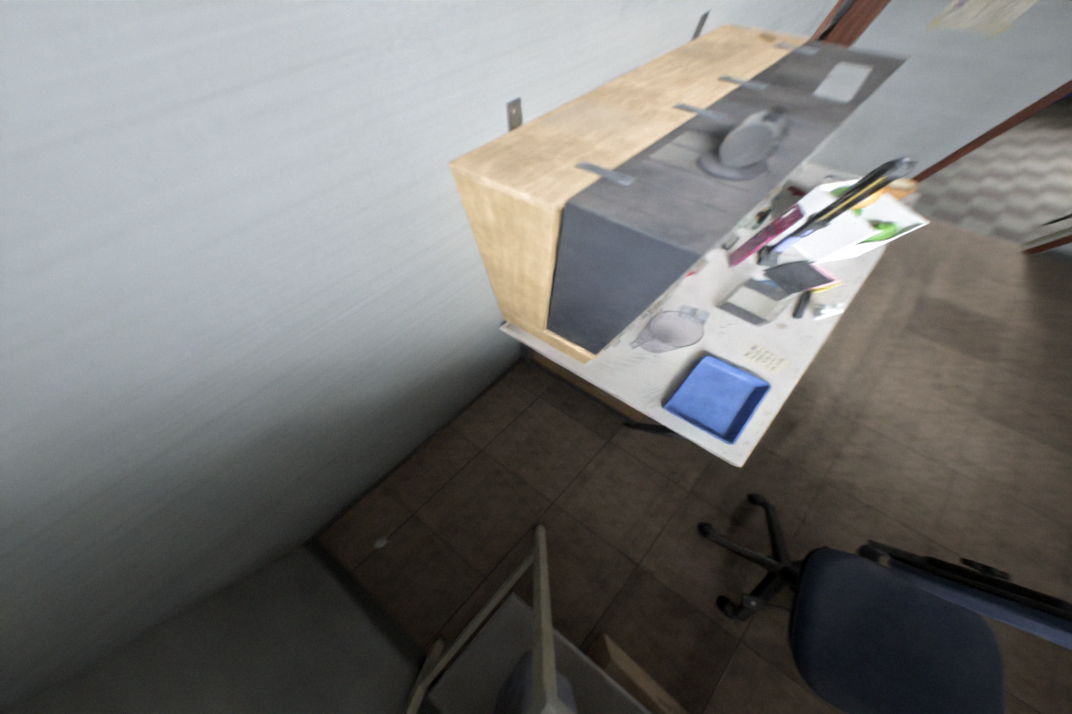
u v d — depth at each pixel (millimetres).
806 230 706
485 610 886
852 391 1376
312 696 706
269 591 860
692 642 969
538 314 551
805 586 725
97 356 201
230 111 161
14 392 184
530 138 301
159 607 586
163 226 176
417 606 1022
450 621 1002
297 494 661
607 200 252
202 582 650
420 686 807
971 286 1665
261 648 731
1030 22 1202
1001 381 1389
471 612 1012
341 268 289
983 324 1542
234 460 399
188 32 134
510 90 275
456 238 382
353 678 788
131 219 164
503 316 736
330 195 231
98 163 143
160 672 602
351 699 745
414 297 414
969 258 1766
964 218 1936
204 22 135
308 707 684
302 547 1056
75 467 248
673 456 1248
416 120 234
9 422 193
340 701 728
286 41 156
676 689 917
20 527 253
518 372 1445
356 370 449
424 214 313
